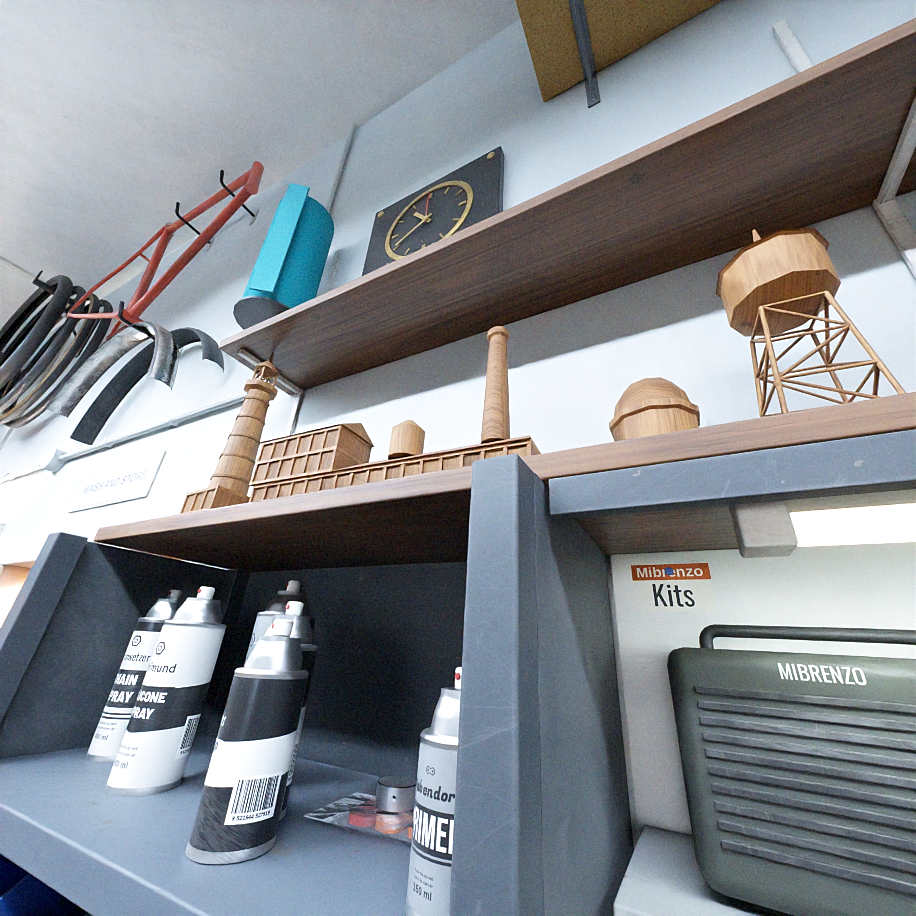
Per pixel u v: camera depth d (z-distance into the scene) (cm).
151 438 116.3
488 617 20.3
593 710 29.4
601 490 24.9
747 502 21.9
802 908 21.5
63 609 50.7
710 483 22.2
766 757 24.1
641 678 38.6
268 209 150.5
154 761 37.4
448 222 84.8
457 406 65.6
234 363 111.0
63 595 50.9
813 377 43.2
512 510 22.1
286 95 133.6
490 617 20.3
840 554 35.6
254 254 138.2
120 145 150.6
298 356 78.4
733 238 52.1
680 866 27.5
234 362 111.3
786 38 63.5
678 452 23.6
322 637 57.3
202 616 43.3
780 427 21.7
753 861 22.8
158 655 40.8
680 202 48.5
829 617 34.3
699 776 25.2
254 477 57.4
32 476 151.6
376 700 49.6
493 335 51.1
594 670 31.6
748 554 23.2
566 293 61.3
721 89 66.7
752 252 37.5
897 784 21.5
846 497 21.6
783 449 21.2
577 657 27.9
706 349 50.0
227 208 136.1
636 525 34.7
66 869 26.9
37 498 139.5
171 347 106.8
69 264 200.7
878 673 23.5
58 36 124.6
